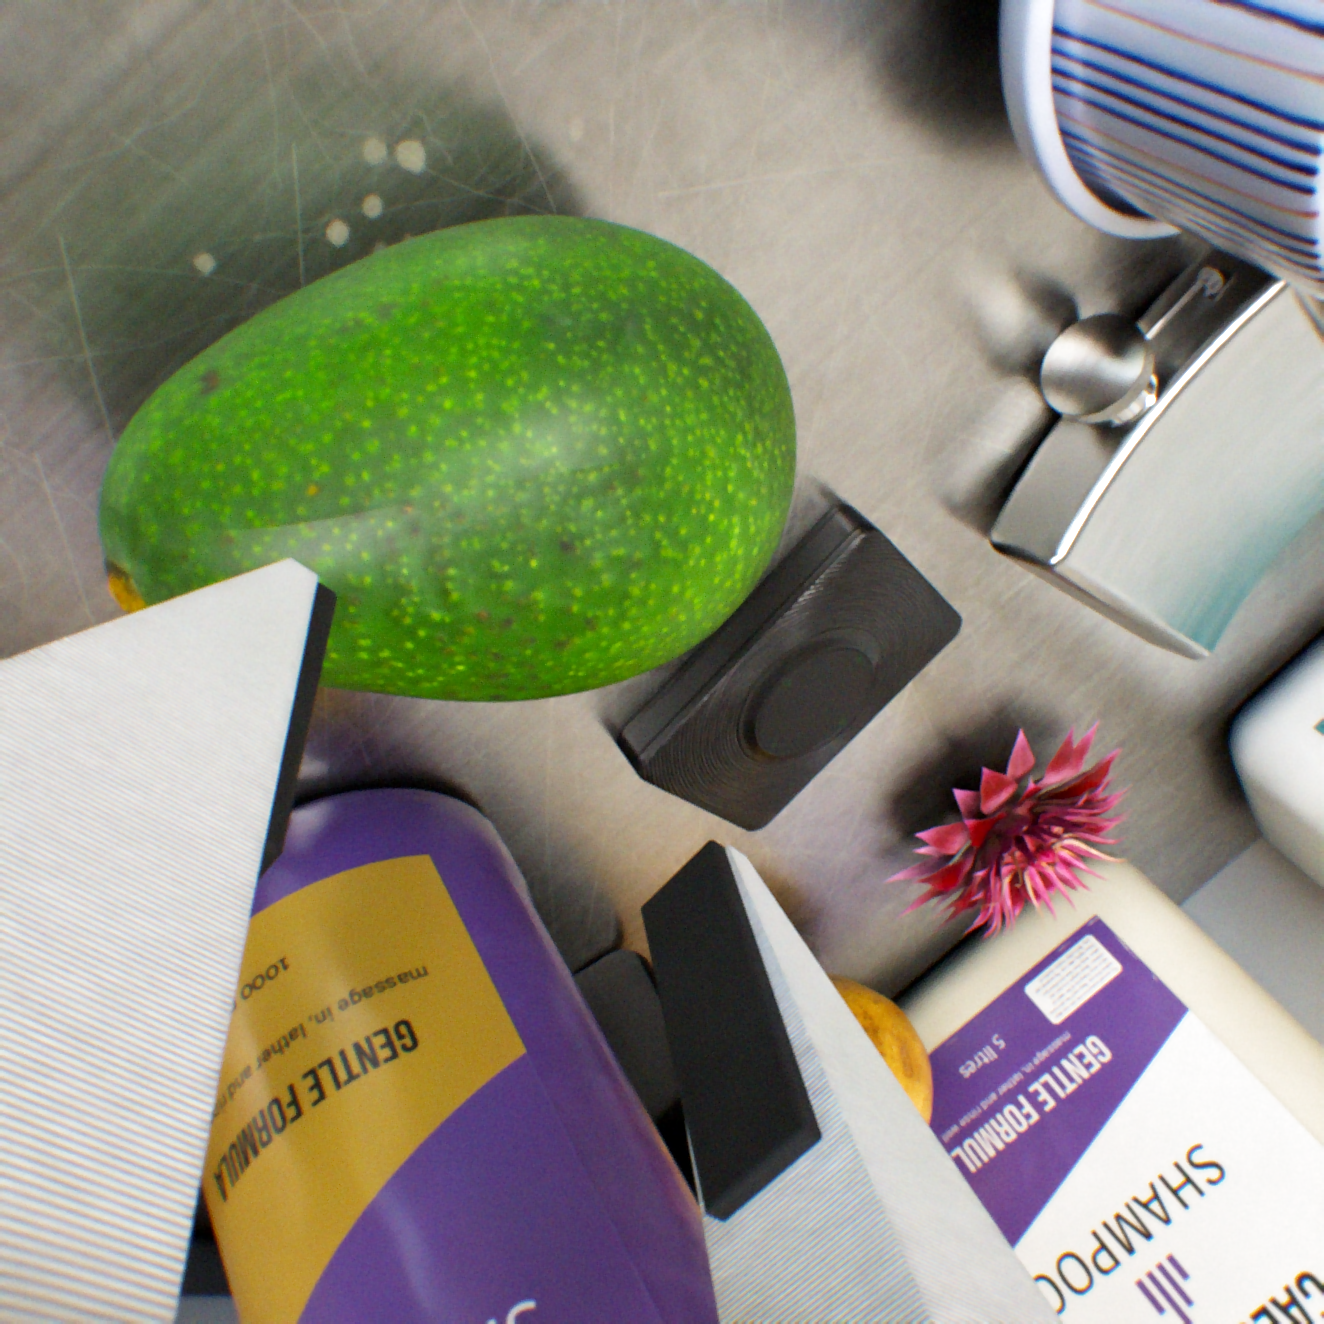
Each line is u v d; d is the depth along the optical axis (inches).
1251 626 16.57
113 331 6.46
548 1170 7.21
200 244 6.41
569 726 10.44
